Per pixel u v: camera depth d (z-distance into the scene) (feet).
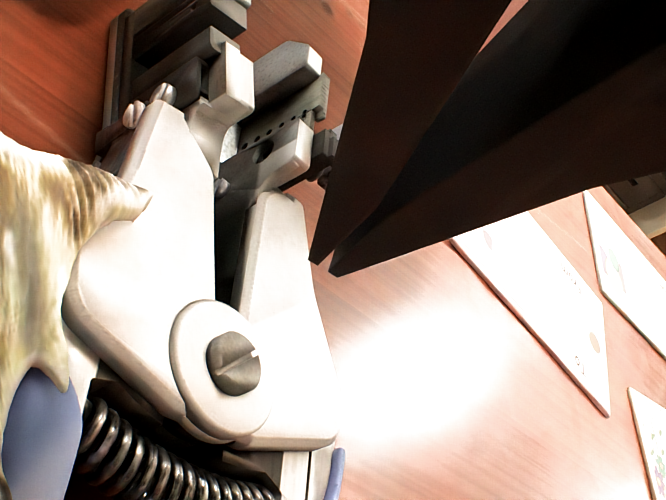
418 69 0.304
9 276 0.385
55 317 0.417
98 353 0.452
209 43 0.569
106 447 0.438
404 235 0.369
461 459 0.795
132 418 0.472
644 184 7.041
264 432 0.507
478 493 0.794
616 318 1.256
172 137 0.540
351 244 0.390
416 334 0.821
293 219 0.605
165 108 0.545
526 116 0.314
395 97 0.317
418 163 0.370
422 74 0.306
